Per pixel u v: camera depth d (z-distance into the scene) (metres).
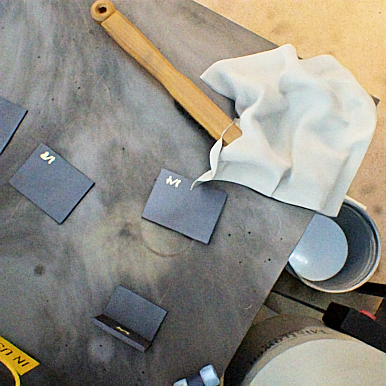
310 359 0.493
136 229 0.564
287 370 0.492
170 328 0.539
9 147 0.590
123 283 0.551
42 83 0.606
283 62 0.583
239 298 0.543
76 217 0.569
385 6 1.545
